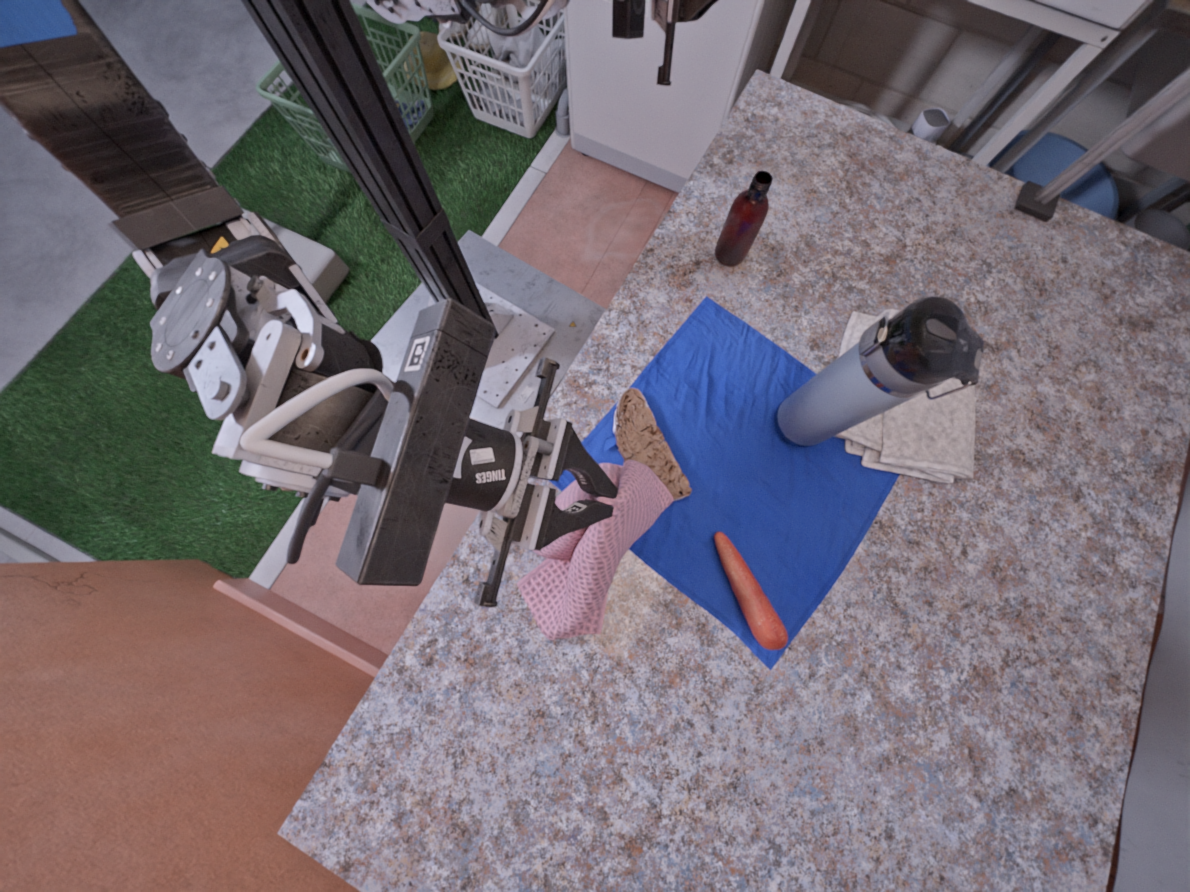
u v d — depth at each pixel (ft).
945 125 4.384
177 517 4.017
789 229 2.202
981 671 1.689
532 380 2.774
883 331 1.171
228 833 1.727
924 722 1.636
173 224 0.868
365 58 1.212
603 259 4.847
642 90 4.119
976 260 2.189
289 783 2.088
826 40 4.639
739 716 1.622
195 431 4.231
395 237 1.846
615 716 1.609
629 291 2.079
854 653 1.691
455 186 5.052
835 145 2.356
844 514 1.829
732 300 2.084
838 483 1.863
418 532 0.539
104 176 0.799
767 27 3.772
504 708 1.604
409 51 4.469
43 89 0.686
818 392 1.521
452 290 2.176
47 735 1.753
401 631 3.795
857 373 1.301
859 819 1.548
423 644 1.651
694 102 4.002
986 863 1.526
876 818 1.551
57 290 4.537
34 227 4.723
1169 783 1.510
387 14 1.470
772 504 1.831
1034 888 1.512
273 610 3.514
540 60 5.010
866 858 1.519
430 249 1.883
